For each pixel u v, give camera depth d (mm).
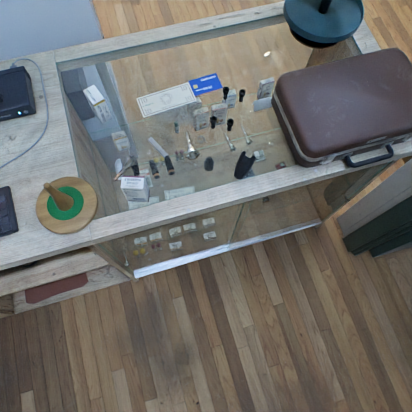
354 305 1756
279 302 1751
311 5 1051
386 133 875
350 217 1753
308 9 1046
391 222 1412
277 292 1767
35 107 984
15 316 1698
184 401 1597
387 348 1693
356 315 1740
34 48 1111
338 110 889
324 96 902
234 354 1667
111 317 1707
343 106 893
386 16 2383
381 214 1464
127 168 918
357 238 1709
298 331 1708
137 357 1652
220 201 907
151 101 999
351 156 960
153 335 1685
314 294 1768
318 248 1846
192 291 1757
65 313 1707
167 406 1589
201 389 1615
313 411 1597
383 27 2350
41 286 1639
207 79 1028
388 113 890
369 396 1623
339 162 953
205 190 916
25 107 939
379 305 1758
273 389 1622
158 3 2370
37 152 939
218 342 1683
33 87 1006
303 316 1732
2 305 1518
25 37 1066
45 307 1714
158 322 1704
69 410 1574
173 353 1662
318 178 948
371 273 1809
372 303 1761
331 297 1765
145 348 1666
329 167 947
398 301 1767
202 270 1792
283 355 1671
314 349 1684
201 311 1727
